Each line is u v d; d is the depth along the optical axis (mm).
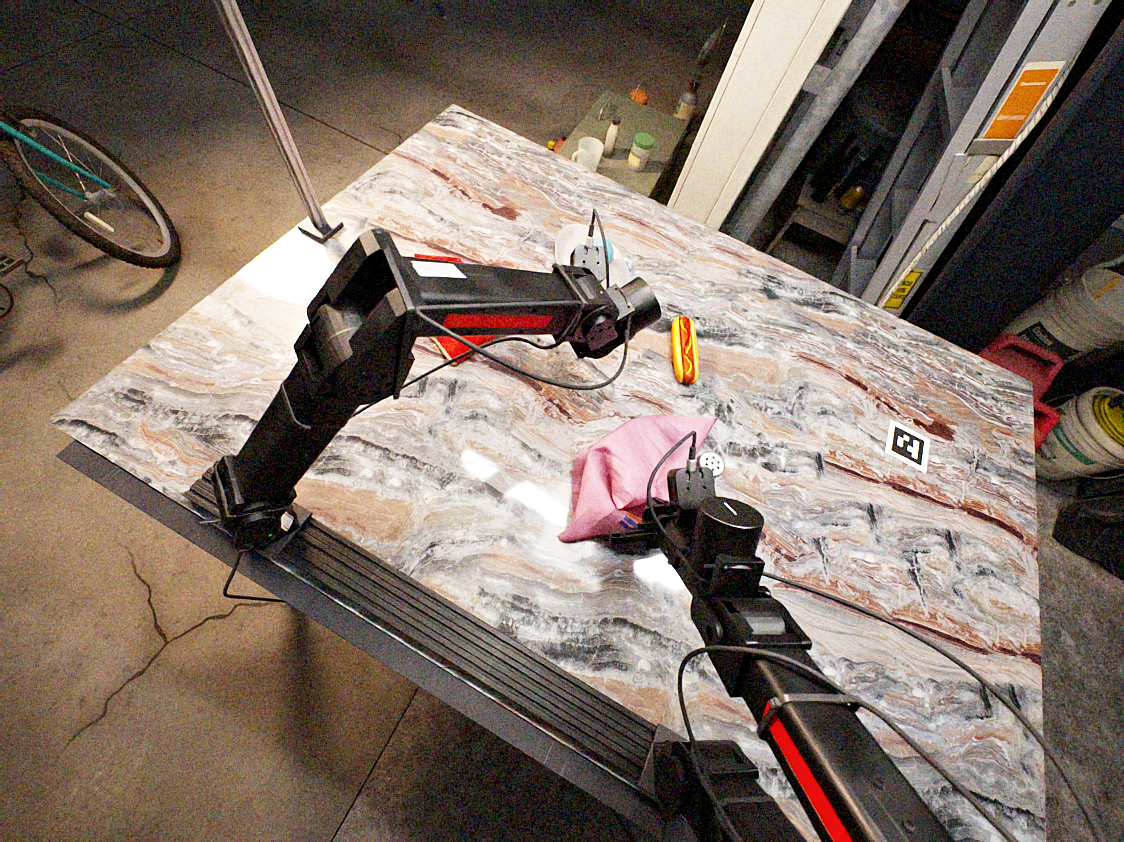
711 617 385
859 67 931
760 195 1229
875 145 1759
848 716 293
